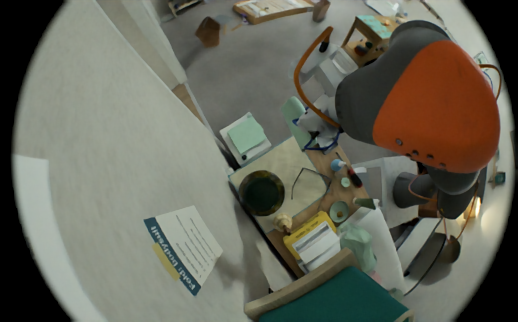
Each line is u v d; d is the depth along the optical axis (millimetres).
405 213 690
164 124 328
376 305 72
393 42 92
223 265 211
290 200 631
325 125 215
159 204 167
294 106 326
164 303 73
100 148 103
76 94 72
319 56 172
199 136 661
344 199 632
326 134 231
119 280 53
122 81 189
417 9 1192
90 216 61
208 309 108
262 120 1616
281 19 1939
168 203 189
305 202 630
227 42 1822
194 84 1695
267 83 1695
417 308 359
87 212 60
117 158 127
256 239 510
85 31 66
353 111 149
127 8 469
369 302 81
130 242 89
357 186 623
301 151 666
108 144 118
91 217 62
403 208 681
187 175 313
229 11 1992
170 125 367
